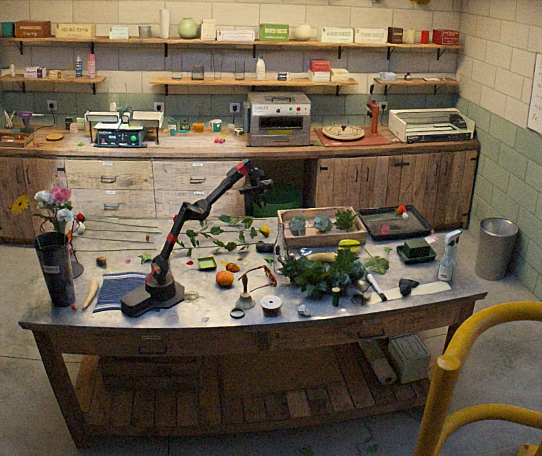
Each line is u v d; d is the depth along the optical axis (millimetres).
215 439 1861
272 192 4209
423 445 1368
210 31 3760
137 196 3400
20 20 3486
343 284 1911
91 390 1814
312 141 3924
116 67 3784
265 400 1963
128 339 1583
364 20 4293
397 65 4452
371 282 2011
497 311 1627
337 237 2332
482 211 4047
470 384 2346
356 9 4256
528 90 3494
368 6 4281
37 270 2966
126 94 3723
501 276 3438
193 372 1955
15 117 3595
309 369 2189
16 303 2549
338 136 3903
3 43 3470
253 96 3819
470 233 4201
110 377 1847
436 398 1320
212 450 1789
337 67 4301
